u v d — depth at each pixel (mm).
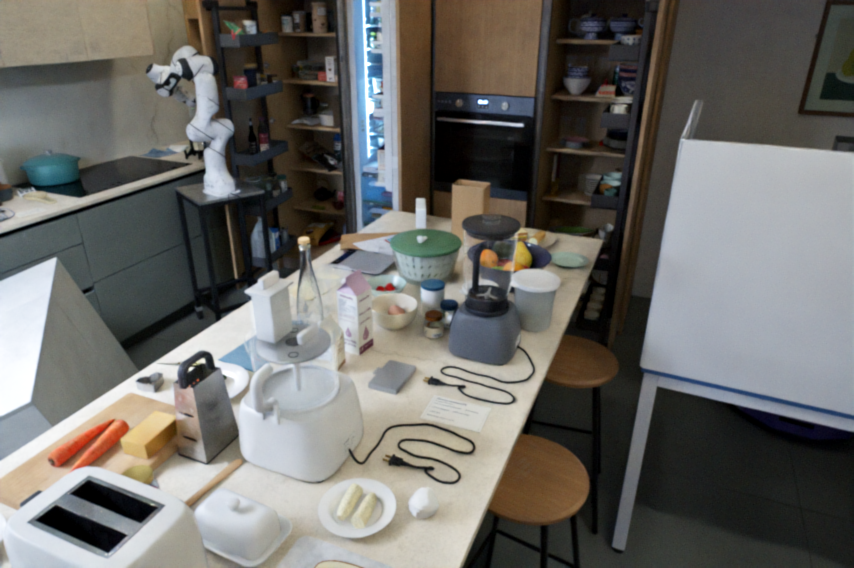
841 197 1457
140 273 3381
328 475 1224
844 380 1613
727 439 2765
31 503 924
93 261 3087
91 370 2240
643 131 2605
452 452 1316
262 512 1077
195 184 3504
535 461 1686
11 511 1155
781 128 3432
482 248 1496
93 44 3173
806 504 2404
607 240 3281
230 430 1333
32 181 3211
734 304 1659
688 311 1721
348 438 1263
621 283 2962
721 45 3391
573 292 2060
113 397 1493
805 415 1709
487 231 1497
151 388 1507
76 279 3014
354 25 3617
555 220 4107
